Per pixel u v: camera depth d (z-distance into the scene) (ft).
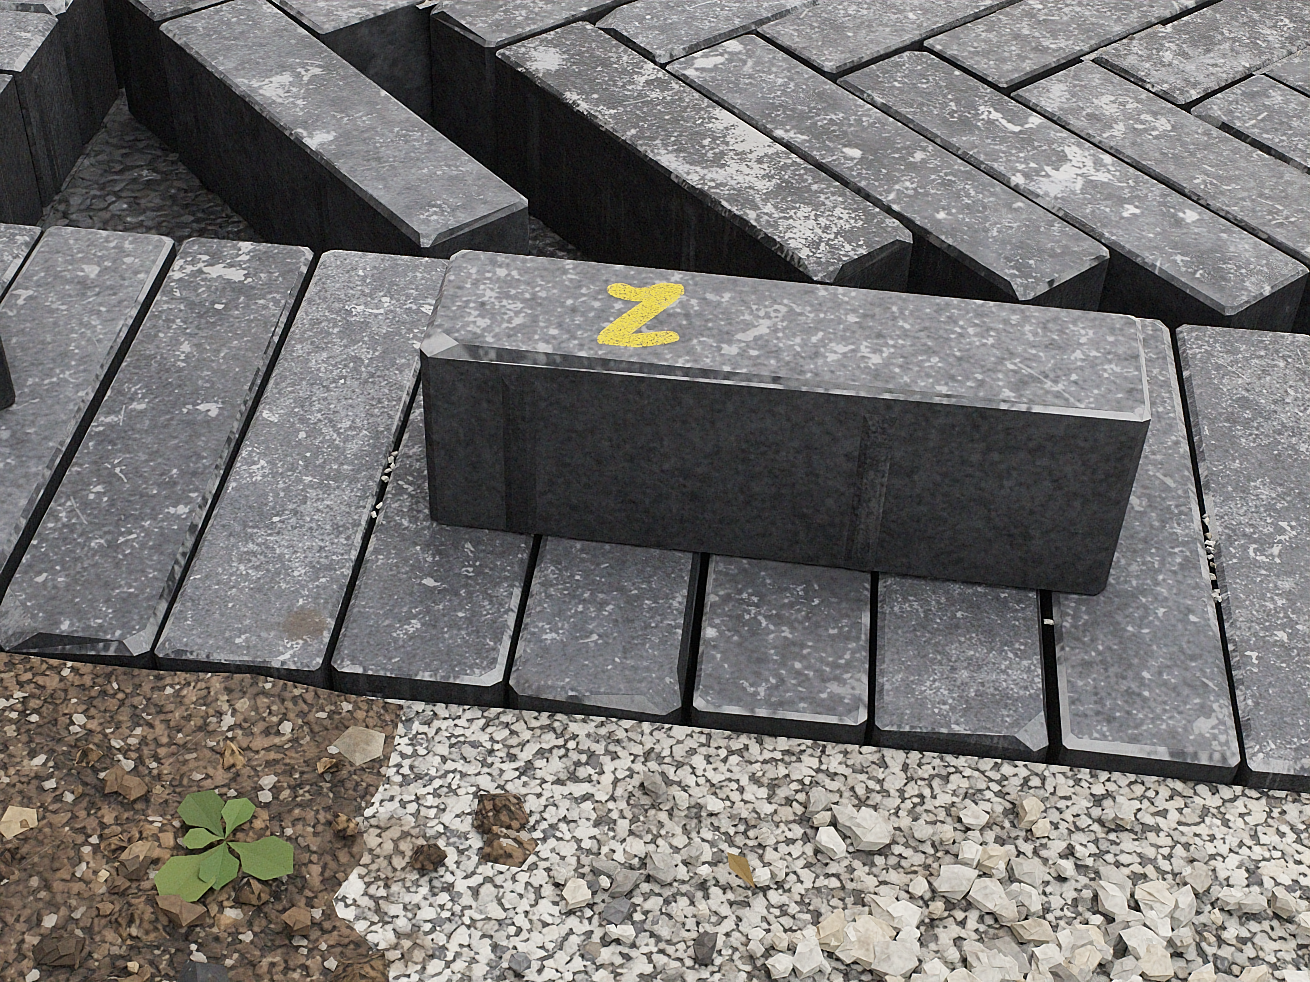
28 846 1.833
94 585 2.085
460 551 2.137
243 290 2.507
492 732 1.977
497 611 2.067
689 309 2.055
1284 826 1.918
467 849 1.863
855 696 1.988
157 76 3.155
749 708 1.973
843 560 2.122
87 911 1.780
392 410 2.325
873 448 2.004
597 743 1.967
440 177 2.723
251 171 2.981
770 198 2.705
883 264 2.636
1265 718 1.983
